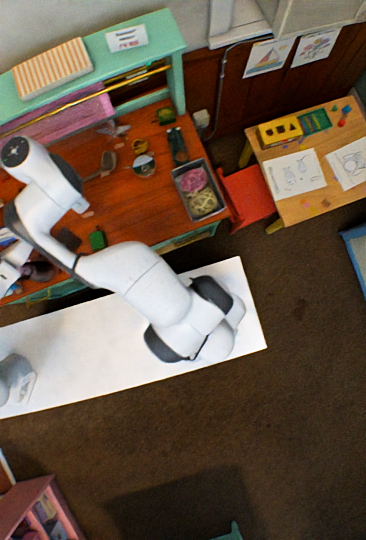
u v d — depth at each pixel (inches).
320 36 55.11
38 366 58.36
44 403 58.20
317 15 43.76
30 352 58.44
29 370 57.24
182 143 52.98
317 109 68.86
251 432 88.73
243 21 48.08
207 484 88.65
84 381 58.13
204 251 90.01
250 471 88.48
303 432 88.40
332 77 75.33
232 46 50.28
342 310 88.89
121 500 89.04
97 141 55.31
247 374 89.10
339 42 59.50
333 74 73.82
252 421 88.79
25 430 90.04
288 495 88.05
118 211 54.98
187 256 90.08
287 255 89.52
